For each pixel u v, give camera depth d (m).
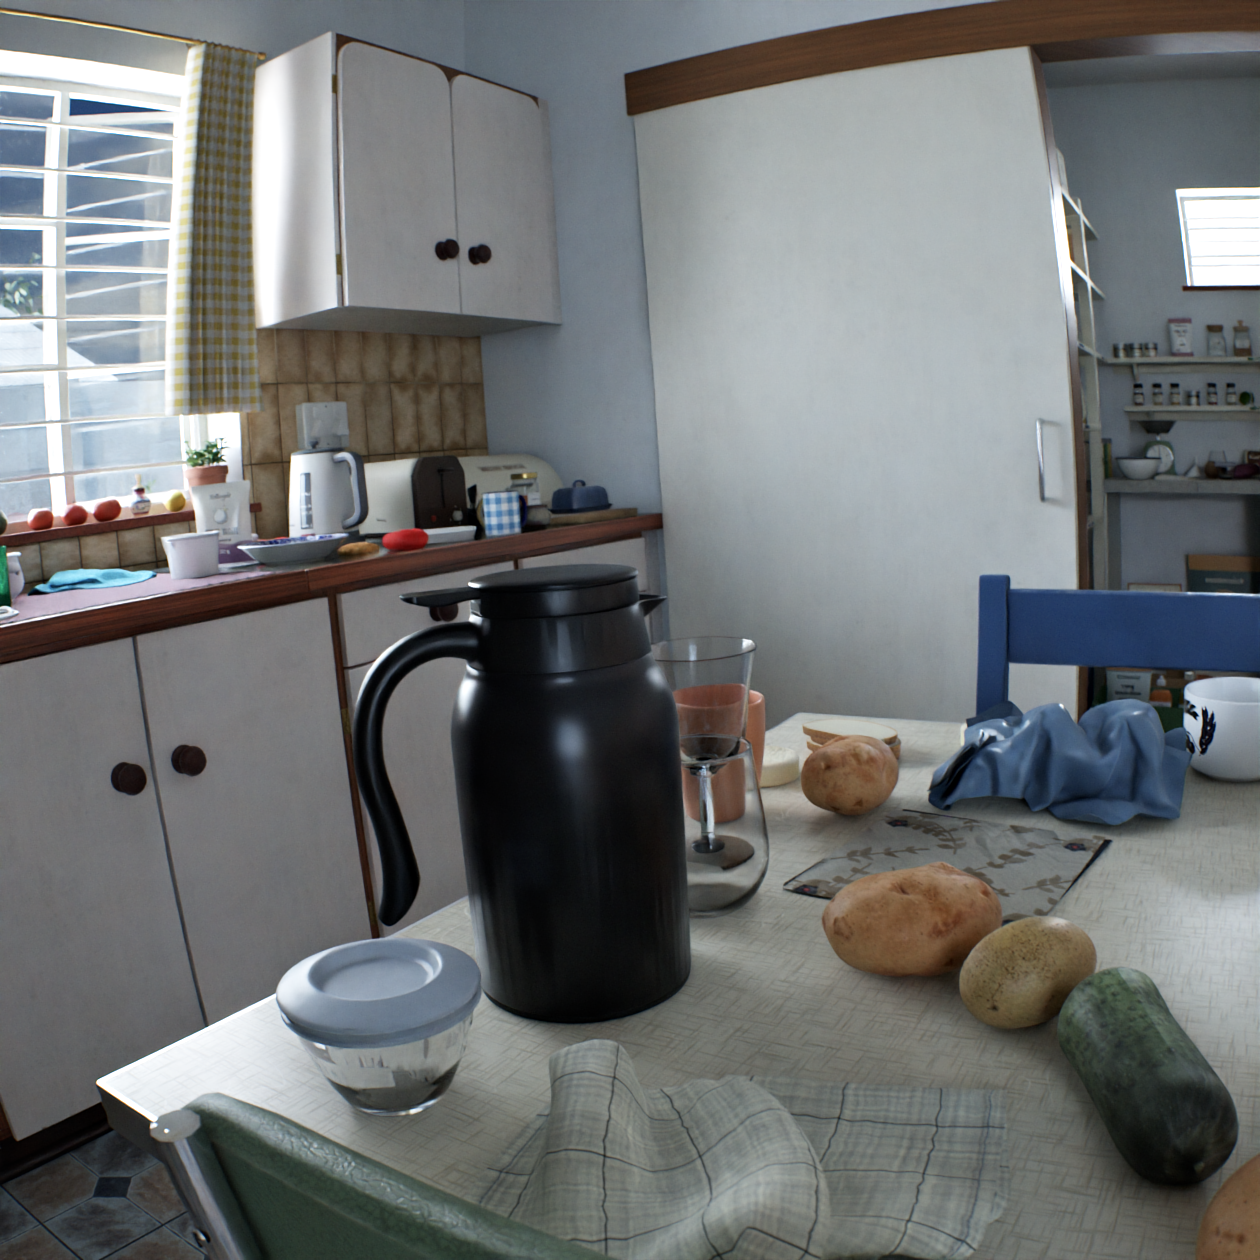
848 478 2.573
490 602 0.556
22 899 1.438
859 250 2.442
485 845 0.565
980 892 0.575
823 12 2.392
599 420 2.989
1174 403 4.126
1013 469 2.344
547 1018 0.567
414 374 2.938
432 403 3.004
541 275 2.875
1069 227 4.007
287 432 2.569
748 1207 0.337
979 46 2.145
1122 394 4.334
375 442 2.826
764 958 0.629
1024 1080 0.461
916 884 0.577
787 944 0.645
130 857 1.614
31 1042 1.432
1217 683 0.904
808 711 2.743
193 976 1.730
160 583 1.855
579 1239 0.373
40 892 1.467
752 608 2.780
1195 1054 0.379
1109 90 4.036
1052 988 0.487
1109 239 4.214
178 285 2.178
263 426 2.503
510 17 2.896
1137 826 0.769
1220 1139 0.339
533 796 0.544
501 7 2.906
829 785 0.840
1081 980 0.496
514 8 2.882
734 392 2.696
